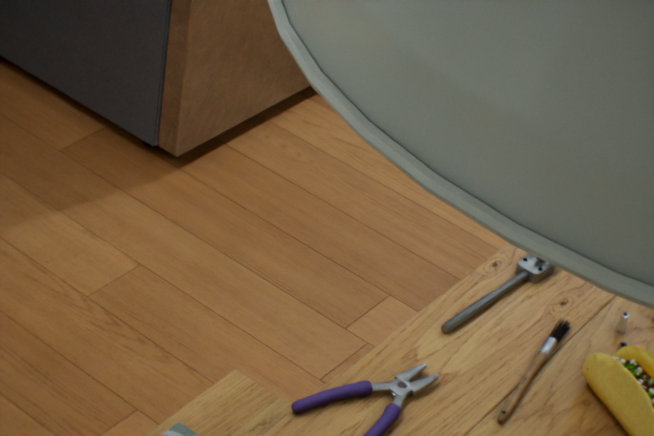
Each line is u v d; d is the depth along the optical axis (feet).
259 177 10.262
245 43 10.075
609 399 5.031
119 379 8.418
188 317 8.951
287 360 8.773
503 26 1.277
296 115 10.985
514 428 4.973
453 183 1.357
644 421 4.857
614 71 1.224
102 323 8.784
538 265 5.668
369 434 4.783
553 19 1.245
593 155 1.251
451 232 10.079
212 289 9.201
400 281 9.555
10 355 8.433
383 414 4.870
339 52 1.453
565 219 1.292
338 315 9.183
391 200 10.279
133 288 9.091
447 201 1.355
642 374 5.013
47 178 9.878
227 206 9.931
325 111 11.092
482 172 1.330
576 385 5.201
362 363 5.127
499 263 5.719
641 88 1.216
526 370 5.227
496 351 5.287
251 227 9.782
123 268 9.233
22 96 10.645
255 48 10.210
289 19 1.564
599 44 1.225
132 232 9.543
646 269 1.271
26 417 8.053
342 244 9.782
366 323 9.162
